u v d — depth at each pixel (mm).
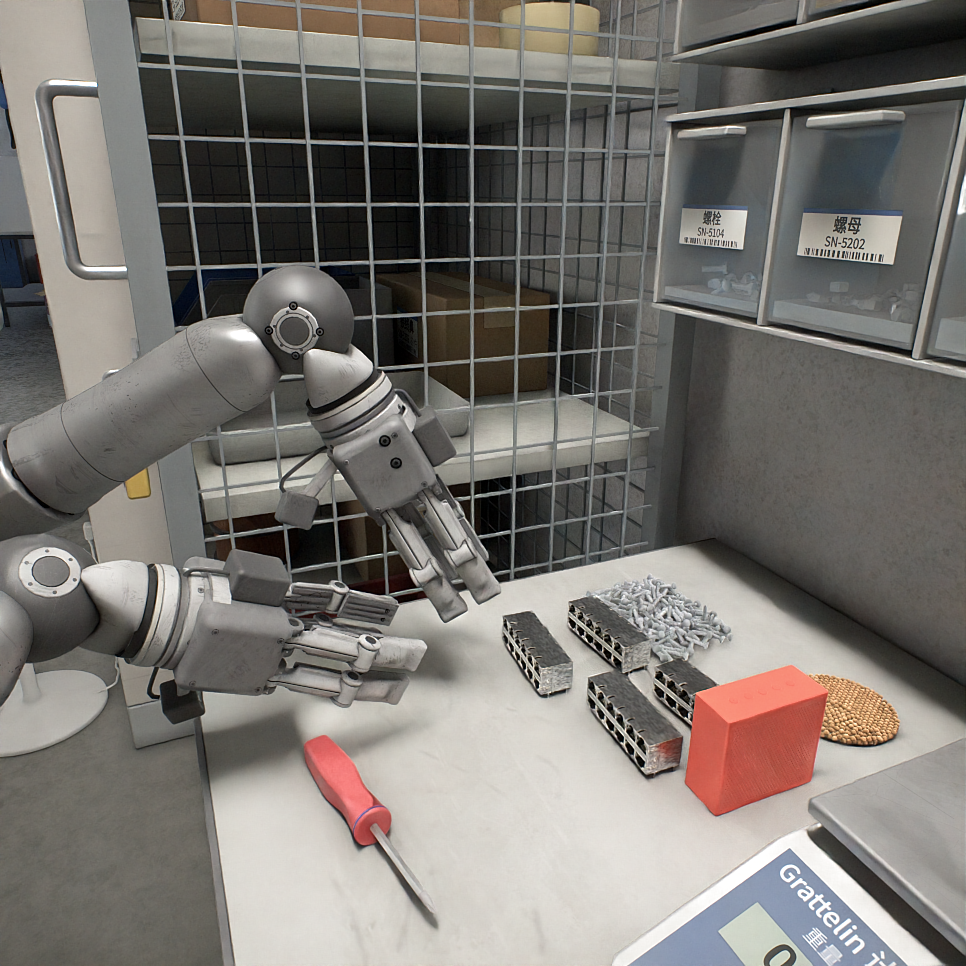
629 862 473
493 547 1581
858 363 701
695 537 957
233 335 492
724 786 500
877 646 699
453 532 560
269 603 498
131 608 443
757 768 508
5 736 1806
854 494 725
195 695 526
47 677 2024
